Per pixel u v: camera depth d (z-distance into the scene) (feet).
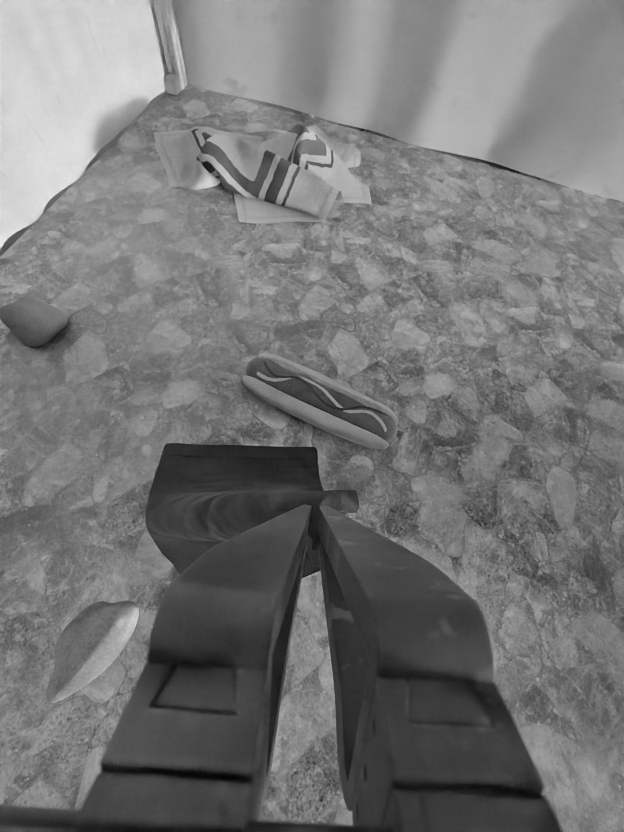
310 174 1.315
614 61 1.323
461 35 1.359
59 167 1.273
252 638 0.168
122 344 1.051
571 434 1.084
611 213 1.657
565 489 1.000
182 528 0.649
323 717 0.716
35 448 0.889
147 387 0.998
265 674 0.166
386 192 1.531
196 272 1.208
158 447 0.925
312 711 0.718
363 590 0.196
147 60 1.555
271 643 0.171
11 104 1.064
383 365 1.121
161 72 1.644
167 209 1.332
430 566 0.233
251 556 0.233
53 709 0.676
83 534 0.815
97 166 1.399
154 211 1.319
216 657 0.167
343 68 1.550
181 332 1.092
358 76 1.565
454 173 1.658
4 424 0.907
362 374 1.097
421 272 1.331
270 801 0.652
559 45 1.336
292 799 0.657
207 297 1.165
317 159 1.444
